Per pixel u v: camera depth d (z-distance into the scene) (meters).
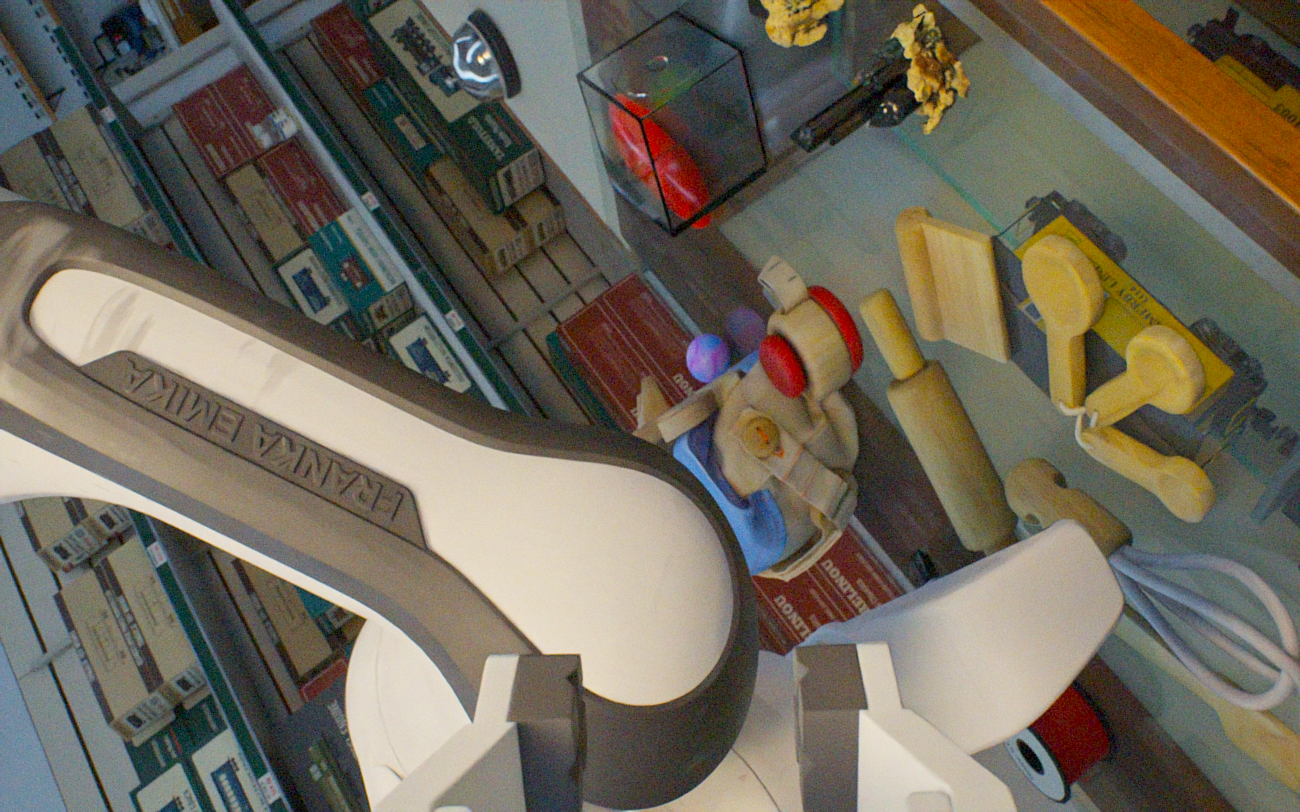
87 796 2.568
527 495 0.356
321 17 3.448
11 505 2.925
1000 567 0.461
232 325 0.354
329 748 2.302
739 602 0.368
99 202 3.014
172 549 2.610
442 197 3.093
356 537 0.340
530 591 0.345
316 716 2.334
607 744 0.345
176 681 2.438
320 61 3.519
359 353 0.363
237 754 2.332
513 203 3.026
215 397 0.342
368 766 0.438
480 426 0.363
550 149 1.316
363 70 3.333
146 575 2.531
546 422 0.378
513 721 0.184
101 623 2.492
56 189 3.049
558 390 2.916
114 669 2.441
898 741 0.175
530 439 0.366
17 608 2.793
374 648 0.431
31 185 3.064
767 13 0.639
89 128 3.136
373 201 2.784
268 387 0.349
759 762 0.451
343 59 3.361
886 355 0.724
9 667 2.742
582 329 2.705
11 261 0.342
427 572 0.342
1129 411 0.573
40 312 0.340
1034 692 0.452
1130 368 0.556
